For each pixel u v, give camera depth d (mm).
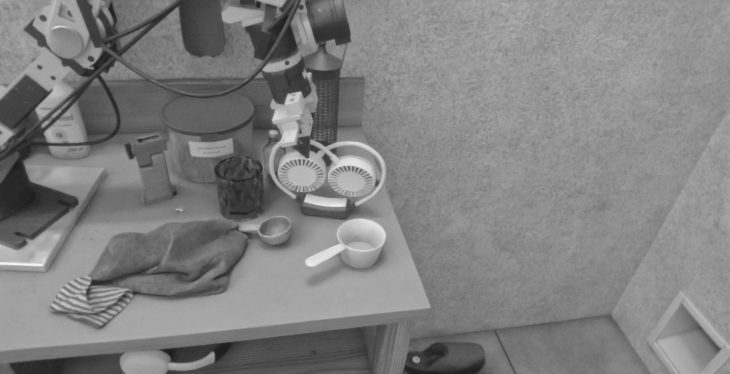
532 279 1648
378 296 718
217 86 987
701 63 1224
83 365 844
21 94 640
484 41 1079
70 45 606
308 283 728
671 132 1353
